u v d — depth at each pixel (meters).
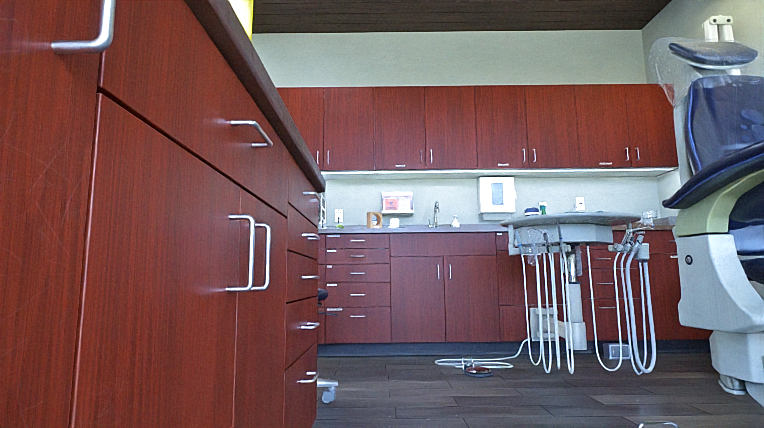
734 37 2.860
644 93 3.436
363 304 2.972
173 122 0.414
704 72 1.307
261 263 0.718
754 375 0.951
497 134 3.389
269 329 0.766
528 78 3.803
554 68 3.816
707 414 1.637
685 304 0.987
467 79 3.802
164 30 0.398
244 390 0.621
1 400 0.223
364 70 3.814
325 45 3.847
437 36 3.859
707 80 1.196
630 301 2.147
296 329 1.014
